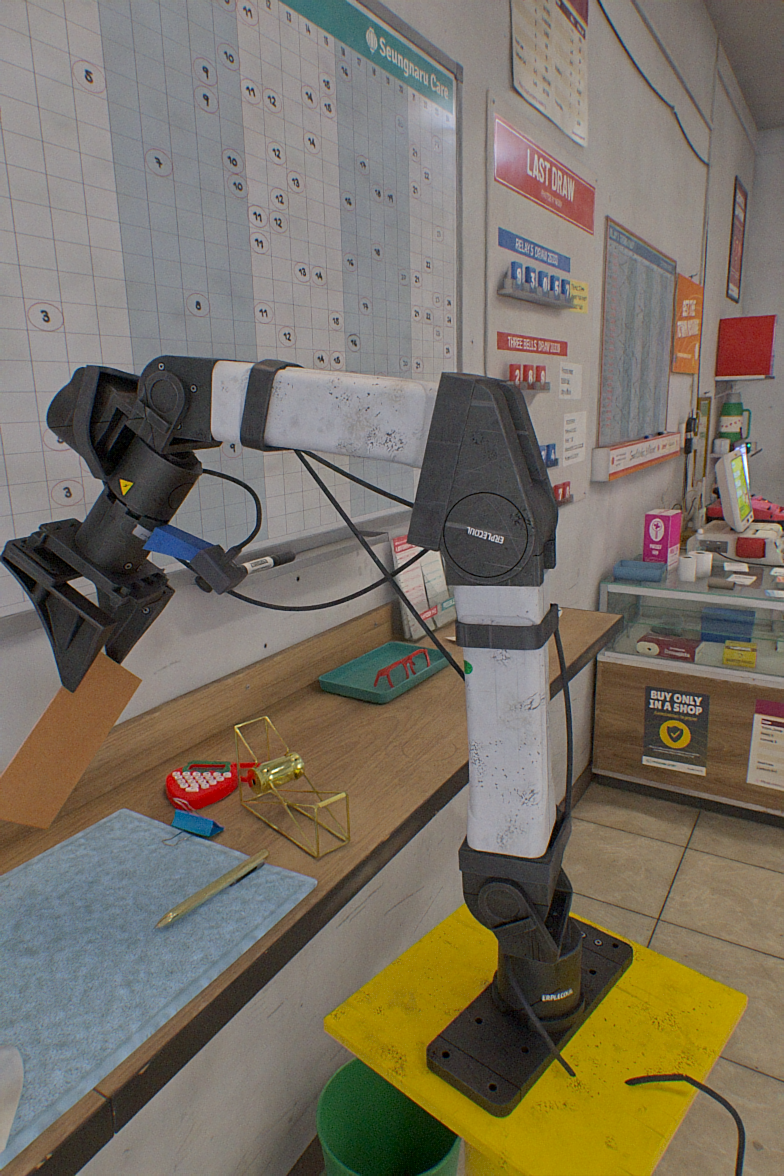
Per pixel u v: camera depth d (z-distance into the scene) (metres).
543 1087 0.522
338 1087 1.351
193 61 0.905
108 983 0.601
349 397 0.508
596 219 2.279
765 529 3.019
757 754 2.503
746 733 2.507
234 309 1.005
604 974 0.608
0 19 0.708
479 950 0.652
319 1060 1.418
